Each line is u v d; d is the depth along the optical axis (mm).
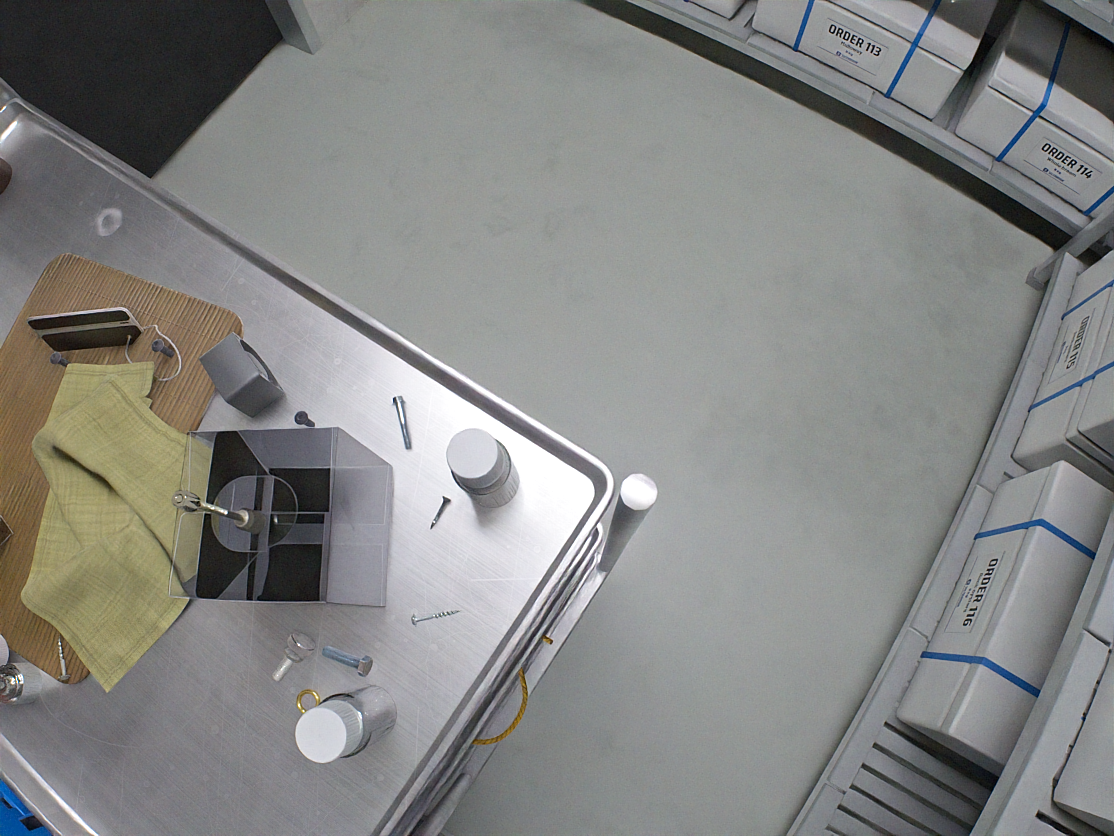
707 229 1490
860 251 1464
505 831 1170
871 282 1442
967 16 1215
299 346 509
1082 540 923
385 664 444
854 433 1350
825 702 1210
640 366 1406
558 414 1384
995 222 1477
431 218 1523
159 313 519
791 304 1433
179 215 548
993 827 602
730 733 1204
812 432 1354
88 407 461
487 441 390
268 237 1529
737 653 1243
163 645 451
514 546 462
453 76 1640
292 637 433
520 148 1568
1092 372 1004
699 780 1182
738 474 1337
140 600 451
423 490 475
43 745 431
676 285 1454
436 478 477
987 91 1212
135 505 438
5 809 513
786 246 1472
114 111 1372
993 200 1494
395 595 456
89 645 446
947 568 1114
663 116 1581
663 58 1633
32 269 543
